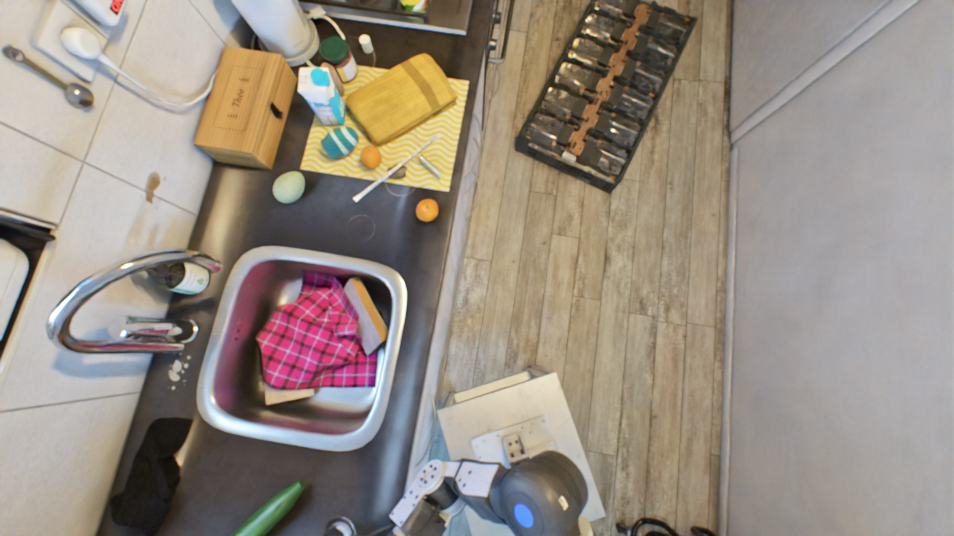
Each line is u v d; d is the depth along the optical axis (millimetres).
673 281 1798
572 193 1885
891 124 1152
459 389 1705
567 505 502
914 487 952
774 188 1594
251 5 809
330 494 783
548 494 499
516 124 1959
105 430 756
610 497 1618
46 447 652
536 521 501
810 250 1369
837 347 1210
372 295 1031
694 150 1928
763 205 1643
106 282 527
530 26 2074
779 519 1320
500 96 1991
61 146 603
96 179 663
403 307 856
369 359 999
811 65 1479
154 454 770
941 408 924
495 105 1981
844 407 1158
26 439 619
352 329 931
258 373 979
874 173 1180
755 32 1847
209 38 856
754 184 1722
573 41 1896
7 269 567
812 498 1213
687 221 1855
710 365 1722
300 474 791
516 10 2094
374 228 894
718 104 1978
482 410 1239
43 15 551
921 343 986
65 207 623
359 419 941
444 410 1239
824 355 1250
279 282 1009
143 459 778
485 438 1213
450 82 967
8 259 568
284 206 905
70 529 717
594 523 1599
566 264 1815
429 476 685
